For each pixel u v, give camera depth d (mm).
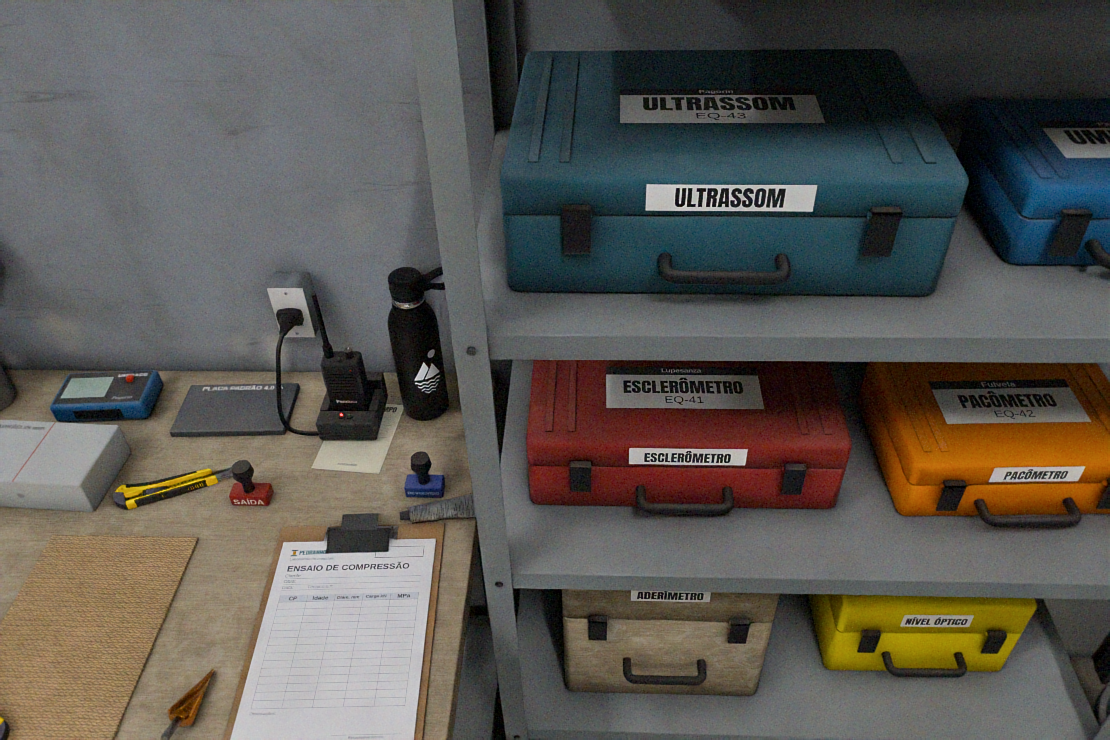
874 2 1071
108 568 1199
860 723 1350
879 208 794
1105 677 1922
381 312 1420
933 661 1387
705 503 1153
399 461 1336
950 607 1293
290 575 1180
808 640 1458
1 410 1448
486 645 1850
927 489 1103
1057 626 1912
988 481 1092
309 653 1092
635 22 1099
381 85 1168
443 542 1220
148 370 1447
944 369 1202
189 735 1024
